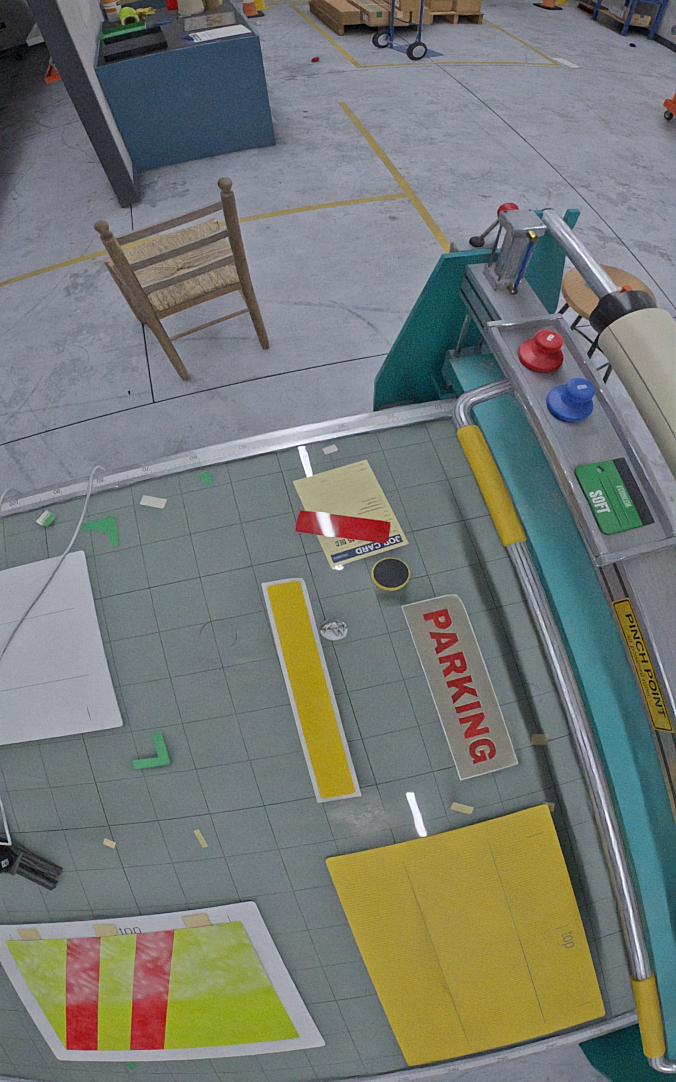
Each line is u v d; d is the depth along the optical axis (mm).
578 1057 1287
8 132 3065
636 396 591
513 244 642
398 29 3435
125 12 2027
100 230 1234
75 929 797
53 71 1911
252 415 2115
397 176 2577
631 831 675
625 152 2693
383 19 3137
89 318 2318
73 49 1526
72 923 801
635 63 3272
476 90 2955
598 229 2426
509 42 3337
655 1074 550
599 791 589
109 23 2183
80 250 2483
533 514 829
